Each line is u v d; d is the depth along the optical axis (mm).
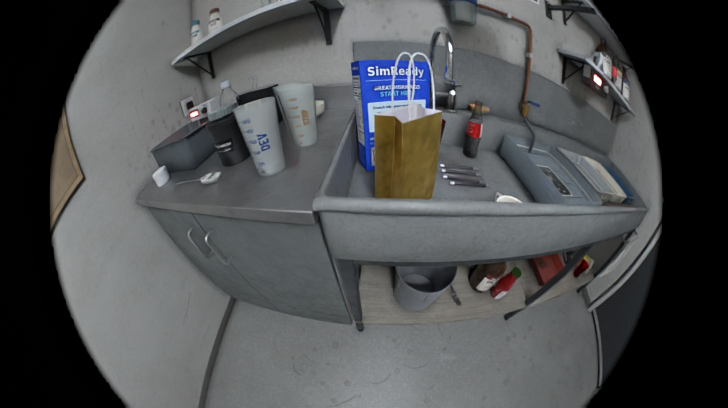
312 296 607
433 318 715
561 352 422
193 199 347
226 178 398
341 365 742
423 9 435
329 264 436
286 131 587
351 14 486
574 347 377
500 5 319
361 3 452
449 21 446
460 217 266
